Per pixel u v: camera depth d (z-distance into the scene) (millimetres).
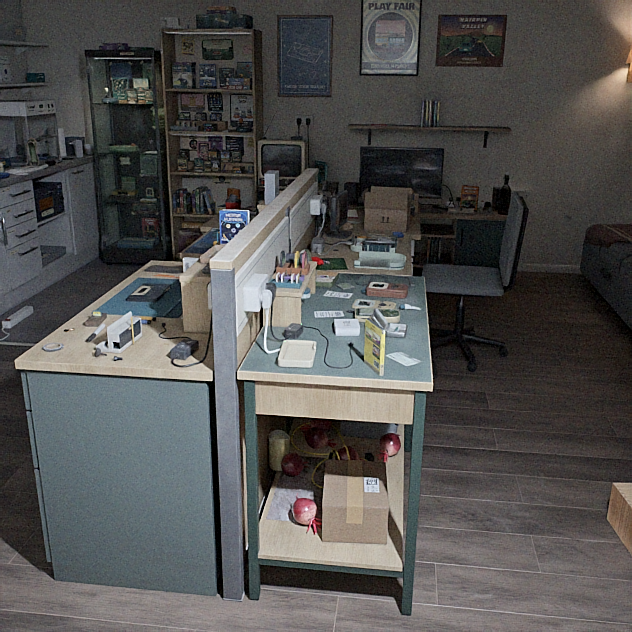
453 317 4587
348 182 5531
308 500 2181
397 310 2285
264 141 5158
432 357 3939
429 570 2253
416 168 5365
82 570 2163
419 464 1895
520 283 5347
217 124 5402
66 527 2117
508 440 3057
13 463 2838
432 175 5366
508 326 4435
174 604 2098
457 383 3613
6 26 5338
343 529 2097
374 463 2298
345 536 2106
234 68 5433
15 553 2311
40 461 2051
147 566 2126
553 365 3848
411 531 1967
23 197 4626
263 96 5505
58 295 4946
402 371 1867
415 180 5395
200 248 3048
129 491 2046
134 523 2081
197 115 5521
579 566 2279
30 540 2376
